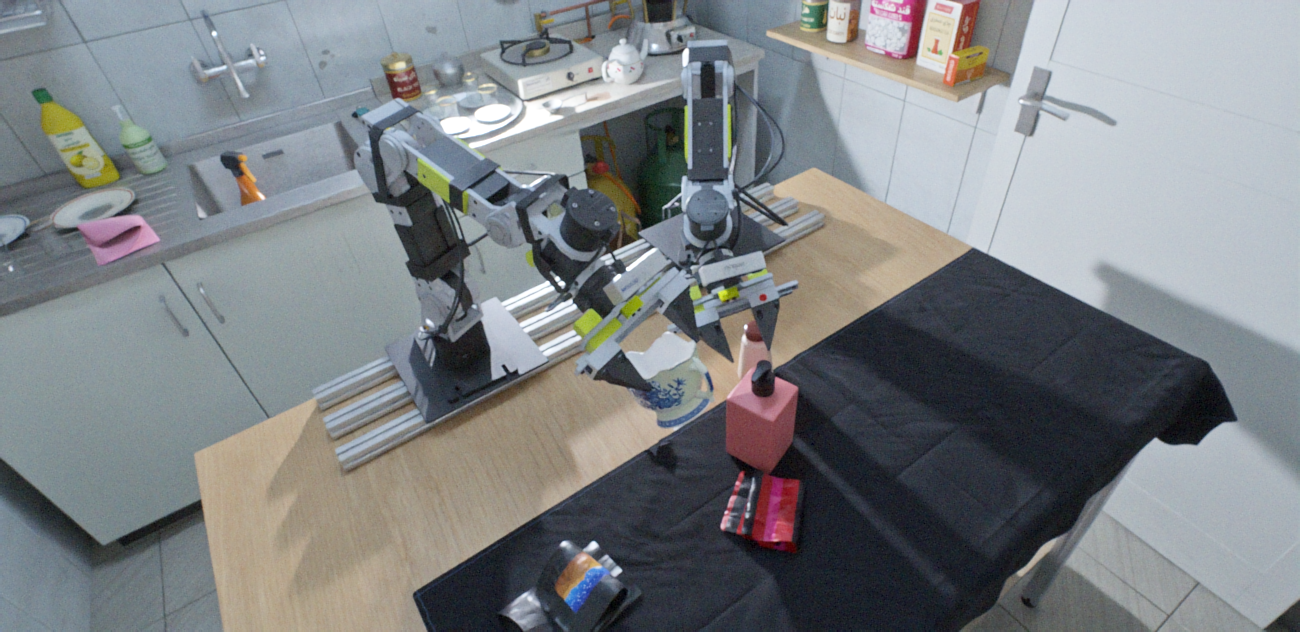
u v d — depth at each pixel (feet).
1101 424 3.295
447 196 2.775
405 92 6.827
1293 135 3.775
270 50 6.392
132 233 5.097
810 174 5.397
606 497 3.173
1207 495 5.036
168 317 5.301
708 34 7.893
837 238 4.683
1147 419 3.291
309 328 6.034
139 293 5.092
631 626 2.695
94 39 5.635
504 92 6.774
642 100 6.899
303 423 3.681
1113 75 4.469
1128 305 4.993
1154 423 3.331
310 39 6.534
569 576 2.763
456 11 7.175
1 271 4.945
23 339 4.816
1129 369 3.561
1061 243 5.267
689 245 3.319
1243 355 4.448
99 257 4.947
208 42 6.087
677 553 2.926
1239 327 4.403
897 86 6.658
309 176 6.775
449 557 2.991
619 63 6.695
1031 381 3.544
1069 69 4.691
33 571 5.356
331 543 3.088
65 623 5.441
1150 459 5.327
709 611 2.719
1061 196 5.116
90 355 5.121
